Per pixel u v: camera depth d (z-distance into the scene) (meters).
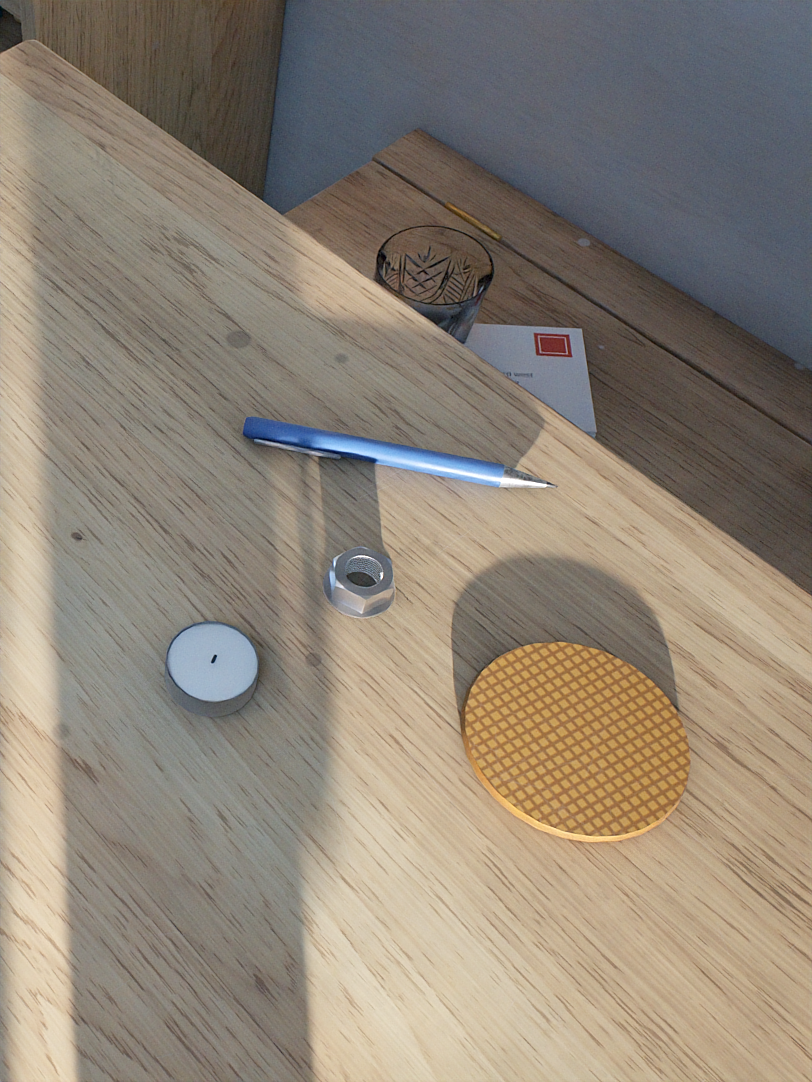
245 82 1.232
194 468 0.570
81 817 0.480
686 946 0.435
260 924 0.451
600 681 0.487
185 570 0.539
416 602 0.521
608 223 1.025
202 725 0.497
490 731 0.479
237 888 0.459
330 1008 0.433
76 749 0.496
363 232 1.066
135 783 0.486
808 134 0.845
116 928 0.455
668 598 0.512
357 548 0.522
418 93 1.117
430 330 0.606
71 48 1.053
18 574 0.545
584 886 0.449
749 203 0.910
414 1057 0.422
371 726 0.491
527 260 1.037
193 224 0.662
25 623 0.531
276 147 1.327
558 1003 0.428
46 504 0.566
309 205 1.090
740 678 0.490
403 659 0.507
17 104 0.732
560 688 0.487
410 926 0.446
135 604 0.532
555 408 0.928
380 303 0.618
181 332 0.619
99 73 1.095
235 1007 0.436
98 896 0.462
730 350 0.960
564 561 0.526
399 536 0.540
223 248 0.650
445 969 0.437
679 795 0.459
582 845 0.458
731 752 0.473
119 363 0.610
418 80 1.108
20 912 0.461
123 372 0.607
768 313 0.949
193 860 0.467
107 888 0.463
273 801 0.477
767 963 0.429
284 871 0.461
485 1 1.002
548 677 0.490
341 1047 0.425
